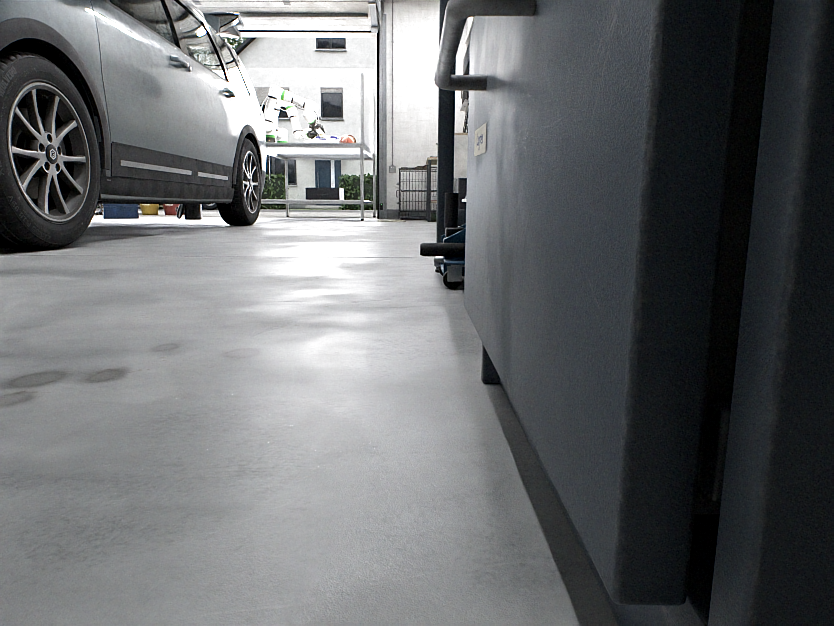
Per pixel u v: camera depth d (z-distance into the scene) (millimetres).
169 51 3212
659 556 138
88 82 2384
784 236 109
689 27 118
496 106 345
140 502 342
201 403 513
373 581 272
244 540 304
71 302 1034
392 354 686
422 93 7394
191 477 374
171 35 3449
